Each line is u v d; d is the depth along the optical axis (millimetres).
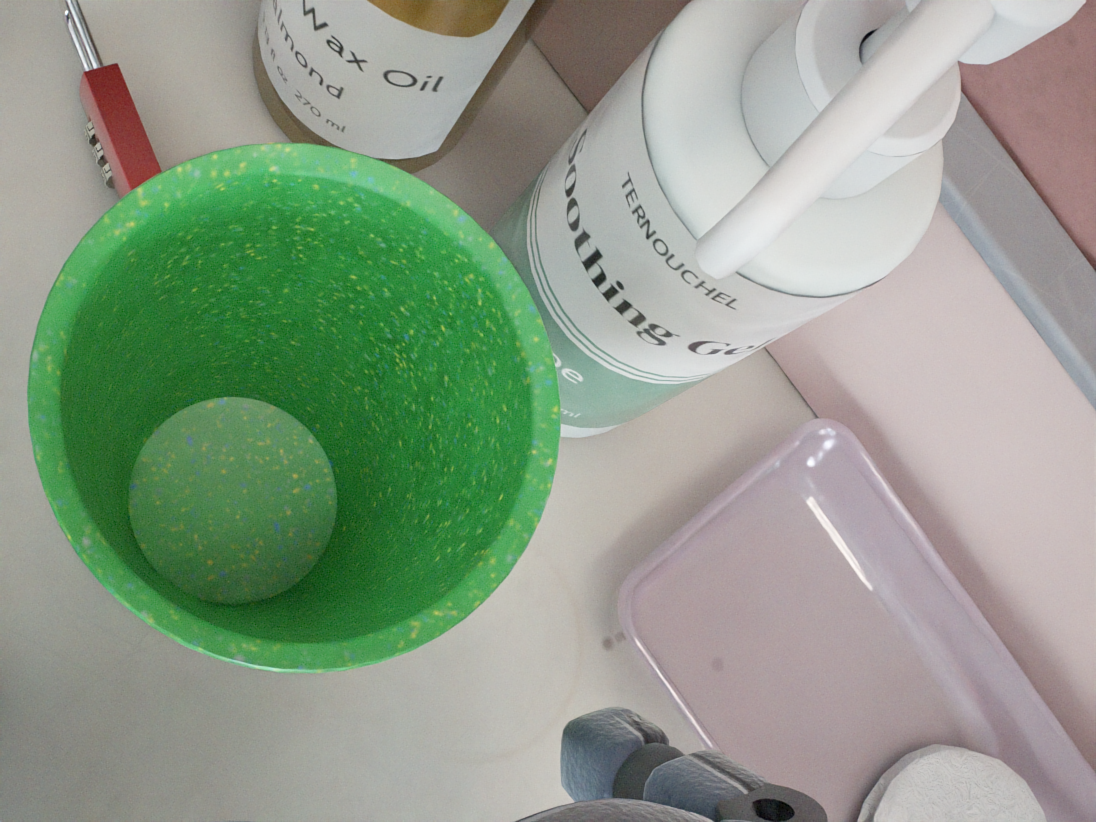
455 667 325
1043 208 288
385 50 280
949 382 321
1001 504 333
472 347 249
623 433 352
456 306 247
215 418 311
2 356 305
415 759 317
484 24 269
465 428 256
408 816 314
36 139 318
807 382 364
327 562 305
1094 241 288
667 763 218
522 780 324
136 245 222
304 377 300
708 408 361
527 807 323
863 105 171
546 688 331
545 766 327
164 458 306
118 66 306
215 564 305
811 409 372
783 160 169
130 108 304
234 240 244
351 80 296
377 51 281
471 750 322
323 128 320
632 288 255
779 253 228
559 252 271
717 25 233
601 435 350
